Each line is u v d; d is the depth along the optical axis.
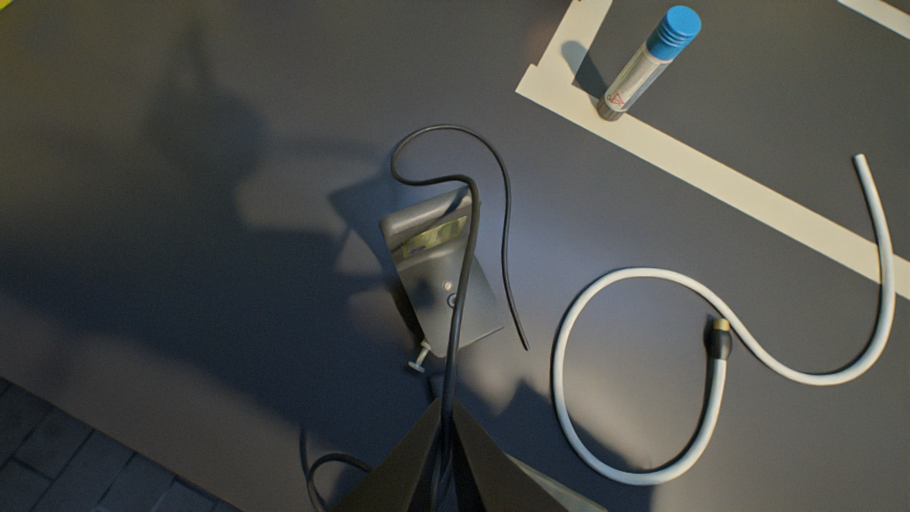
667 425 0.250
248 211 0.252
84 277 0.228
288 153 0.266
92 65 0.265
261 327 0.233
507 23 0.325
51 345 0.216
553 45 0.324
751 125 0.330
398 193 0.269
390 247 0.168
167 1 0.287
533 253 0.270
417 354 0.241
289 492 0.212
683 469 0.237
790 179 0.319
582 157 0.298
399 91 0.292
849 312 0.292
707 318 0.275
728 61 0.347
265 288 0.240
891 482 0.259
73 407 0.210
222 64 0.278
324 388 0.229
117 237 0.236
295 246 0.250
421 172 0.276
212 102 0.269
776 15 0.372
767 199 0.310
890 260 0.302
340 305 0.243
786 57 0.358
